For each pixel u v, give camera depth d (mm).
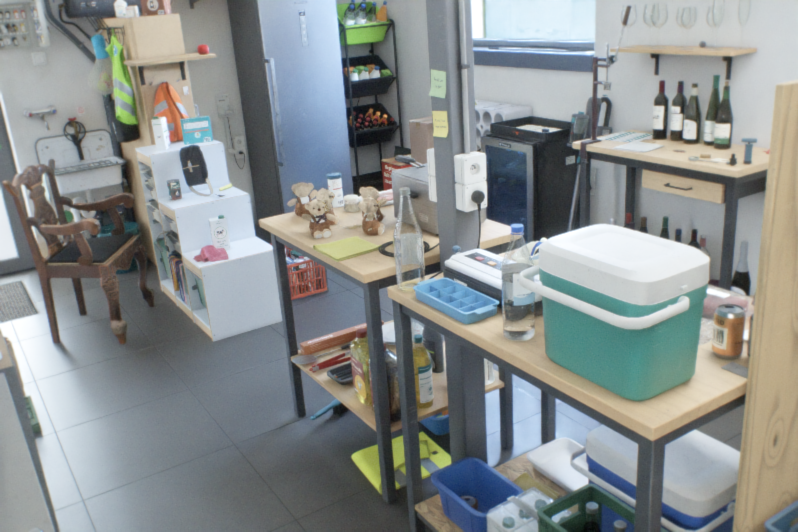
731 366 1680
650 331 1504
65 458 3171
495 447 3028
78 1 4818
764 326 1569
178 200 4375
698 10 3765
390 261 2493
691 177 3526
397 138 6449
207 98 5753
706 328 1871
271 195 5796
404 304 2212
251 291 4206
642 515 1582
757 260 3821
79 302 4617
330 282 4888
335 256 2555
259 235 5969
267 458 3068
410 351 2334
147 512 2794
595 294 1564
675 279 1490
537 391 3416
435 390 2885
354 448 3091
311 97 5540
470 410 2629
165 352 4074
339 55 5574
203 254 4096
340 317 4350
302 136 5580
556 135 4415
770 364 1621
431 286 2185
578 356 1666
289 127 5507
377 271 2419
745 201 3799
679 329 1551
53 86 5172
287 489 2865
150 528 2707
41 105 5162
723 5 3646
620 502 1940
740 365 1681
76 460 3151
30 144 5186
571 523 2008
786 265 1555
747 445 1659
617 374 1577
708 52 3547
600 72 4391
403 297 2207
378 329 2516
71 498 2907
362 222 2771
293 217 3071
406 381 2355
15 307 4868
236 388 3640
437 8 2194
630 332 1517
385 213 3032
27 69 5063
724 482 1933
